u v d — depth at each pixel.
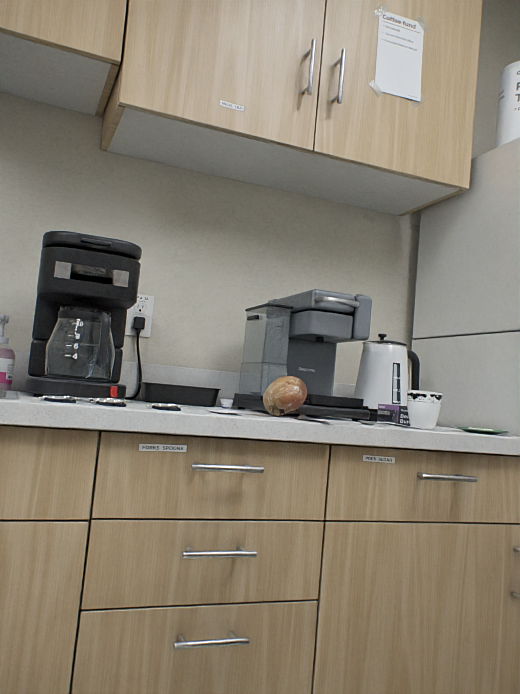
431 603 1.314
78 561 1.060
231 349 1.804
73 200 1.661
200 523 1.140
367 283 1.982
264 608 1.178
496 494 1.389
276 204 1.878
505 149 1.680
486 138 2.183
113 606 1.078
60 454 1.057
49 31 1.348
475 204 1.765
